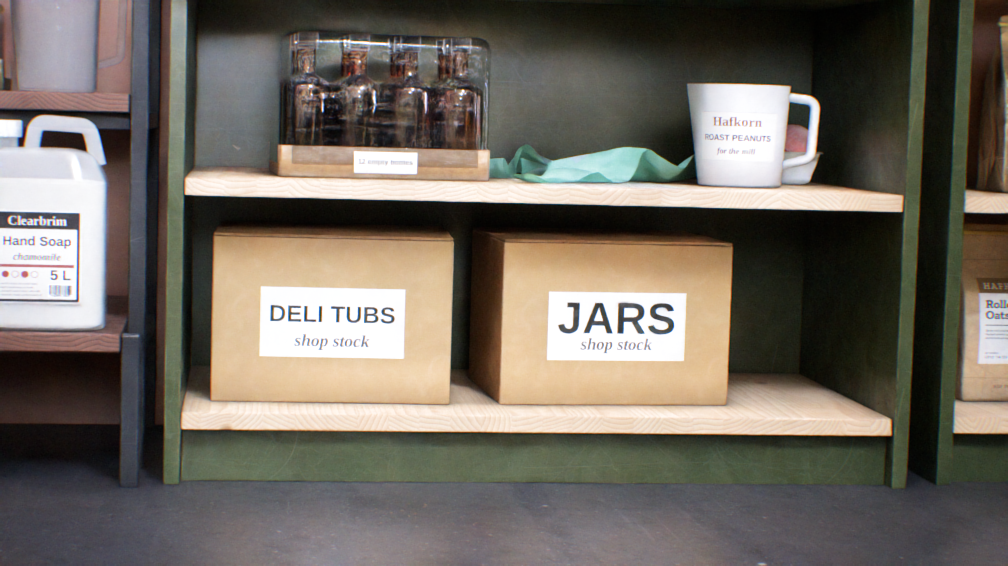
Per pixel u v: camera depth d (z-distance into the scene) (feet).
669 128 10.835
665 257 9.601
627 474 9.390
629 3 10.625
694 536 8.264
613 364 9.603
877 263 9.723
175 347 8.982
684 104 10.834
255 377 9.378
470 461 9.292
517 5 10.676
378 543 7.954
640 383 9.635
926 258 9.779
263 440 9.166
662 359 9.644
